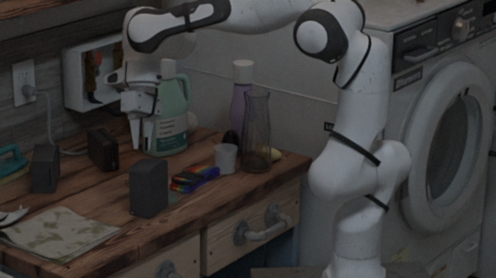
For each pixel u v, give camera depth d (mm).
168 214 2483
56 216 2425
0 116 2741
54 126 2903
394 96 2725
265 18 2297
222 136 2963
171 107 2783
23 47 2750
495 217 3425
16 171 2671
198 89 3048
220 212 2544
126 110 2454
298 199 2840
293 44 2800
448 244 3217
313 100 2812
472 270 3410
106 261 2260
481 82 3005
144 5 3096
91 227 2394
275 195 2745
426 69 2834
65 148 2865
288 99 2861
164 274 2429
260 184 2656
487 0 3007
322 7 2232
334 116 2785
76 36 2891
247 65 2750
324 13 2203
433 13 2785
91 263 2251
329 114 2793
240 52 2916
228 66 2956
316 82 2790
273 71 2866
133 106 2446
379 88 2253
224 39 2938
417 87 2816
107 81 2516
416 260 3060
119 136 2954
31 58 2776
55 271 2216
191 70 3044
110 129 3005
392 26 2625
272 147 2890
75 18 2888
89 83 2916
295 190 2817
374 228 2371
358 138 2279
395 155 2358
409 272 2635
